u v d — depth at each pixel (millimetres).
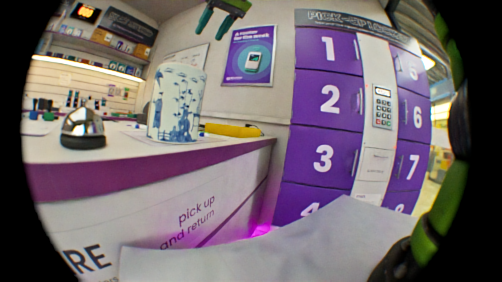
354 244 138
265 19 1089
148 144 200
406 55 352
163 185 204
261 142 635
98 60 1010
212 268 113
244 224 686
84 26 533
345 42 517
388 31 387
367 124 490
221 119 1215
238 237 622
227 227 474
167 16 1647
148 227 163
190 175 271
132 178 124
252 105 1117
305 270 111
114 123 397
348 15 489
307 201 580
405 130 393
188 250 136
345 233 176
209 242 353
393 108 428
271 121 1035
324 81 568
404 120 385
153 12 1450
